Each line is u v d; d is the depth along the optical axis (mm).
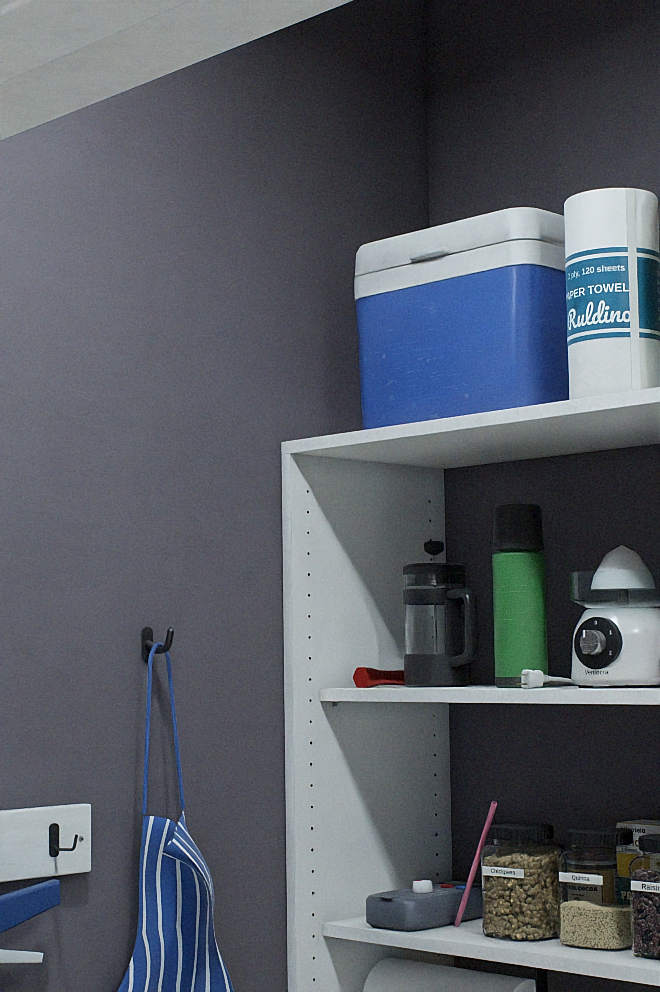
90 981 2292
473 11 2862
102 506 2369
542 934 2375
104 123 2424
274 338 2627
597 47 2673
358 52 2813
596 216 2246
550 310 2401
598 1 2677
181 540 2464
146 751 2354
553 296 2408
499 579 2447
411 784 2736
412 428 2424
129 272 2435
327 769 2606
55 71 551
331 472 2662
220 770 2483
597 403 2195
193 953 2361
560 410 2237
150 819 2350
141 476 2422
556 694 2285
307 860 2562
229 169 2588
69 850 2218
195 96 2551
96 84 564
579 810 2614
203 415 2513
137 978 2311
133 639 2389
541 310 2387
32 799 2250
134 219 2449
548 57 2742
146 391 2440
